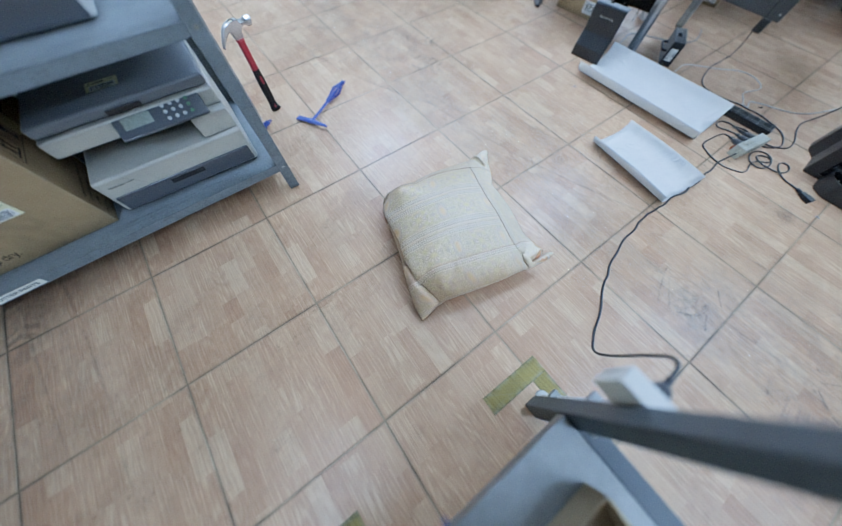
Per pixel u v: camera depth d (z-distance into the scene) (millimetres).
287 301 838
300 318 815
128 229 805
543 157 1097
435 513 625
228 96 1054
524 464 485
